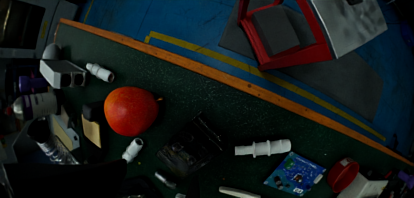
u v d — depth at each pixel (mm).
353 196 126
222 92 196
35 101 151
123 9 1033
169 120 209
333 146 178
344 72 835
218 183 208
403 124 650
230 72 962
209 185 211
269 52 721
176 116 207
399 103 679
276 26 661
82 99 237
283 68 910
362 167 166
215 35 954
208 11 946
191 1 955
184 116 205
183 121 206
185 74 200
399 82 668
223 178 205
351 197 129
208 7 944
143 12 1009
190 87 201
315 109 899
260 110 191
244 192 197
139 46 207
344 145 174
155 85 207
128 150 202
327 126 179
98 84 225
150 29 1011
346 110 854
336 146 177
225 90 195
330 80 862
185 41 983
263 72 933
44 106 178
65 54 241
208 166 207
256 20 682
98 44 219
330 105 877
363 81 801
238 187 205
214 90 197
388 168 143
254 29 773
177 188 220
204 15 952
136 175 231
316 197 187
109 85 220
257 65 935
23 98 114
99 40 218
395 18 580
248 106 193
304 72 889
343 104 853
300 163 179
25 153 132
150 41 1018
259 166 197
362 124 826
